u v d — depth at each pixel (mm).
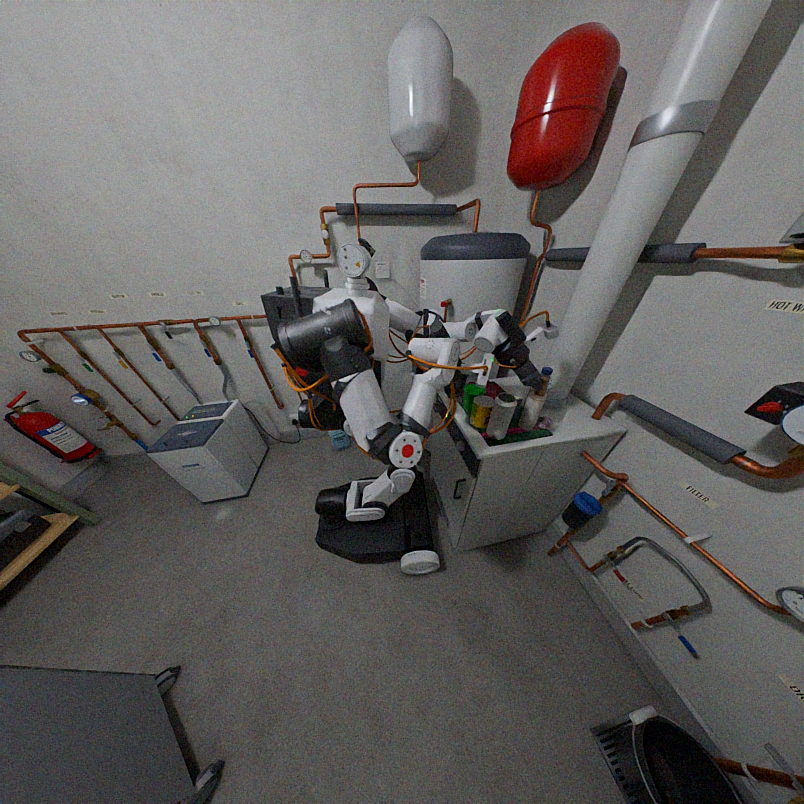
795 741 530
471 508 906
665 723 651
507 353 609
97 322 1214
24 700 501
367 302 497
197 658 901
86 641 949
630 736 669
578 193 856
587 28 587
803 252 398
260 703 807
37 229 980
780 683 541
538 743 729
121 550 1247
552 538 1229
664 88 449
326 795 666
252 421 1783
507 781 677
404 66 769
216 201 1038
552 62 622
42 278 1072
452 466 977
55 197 939
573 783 673
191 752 729
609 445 826
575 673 848
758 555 548
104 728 577
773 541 523
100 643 943
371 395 412
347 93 933
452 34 899
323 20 825
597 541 976
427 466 1693
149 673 871
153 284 1167
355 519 1108
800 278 449
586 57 596
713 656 653
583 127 672
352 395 400
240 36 810
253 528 1332
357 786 676
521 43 947
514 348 599
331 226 1174
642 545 801
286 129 956
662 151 476
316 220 1148
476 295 991
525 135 725
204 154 951
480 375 539
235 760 716
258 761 713
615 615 924
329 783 681
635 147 507
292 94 907
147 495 1538
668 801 644
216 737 751
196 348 1388
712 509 615
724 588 613
